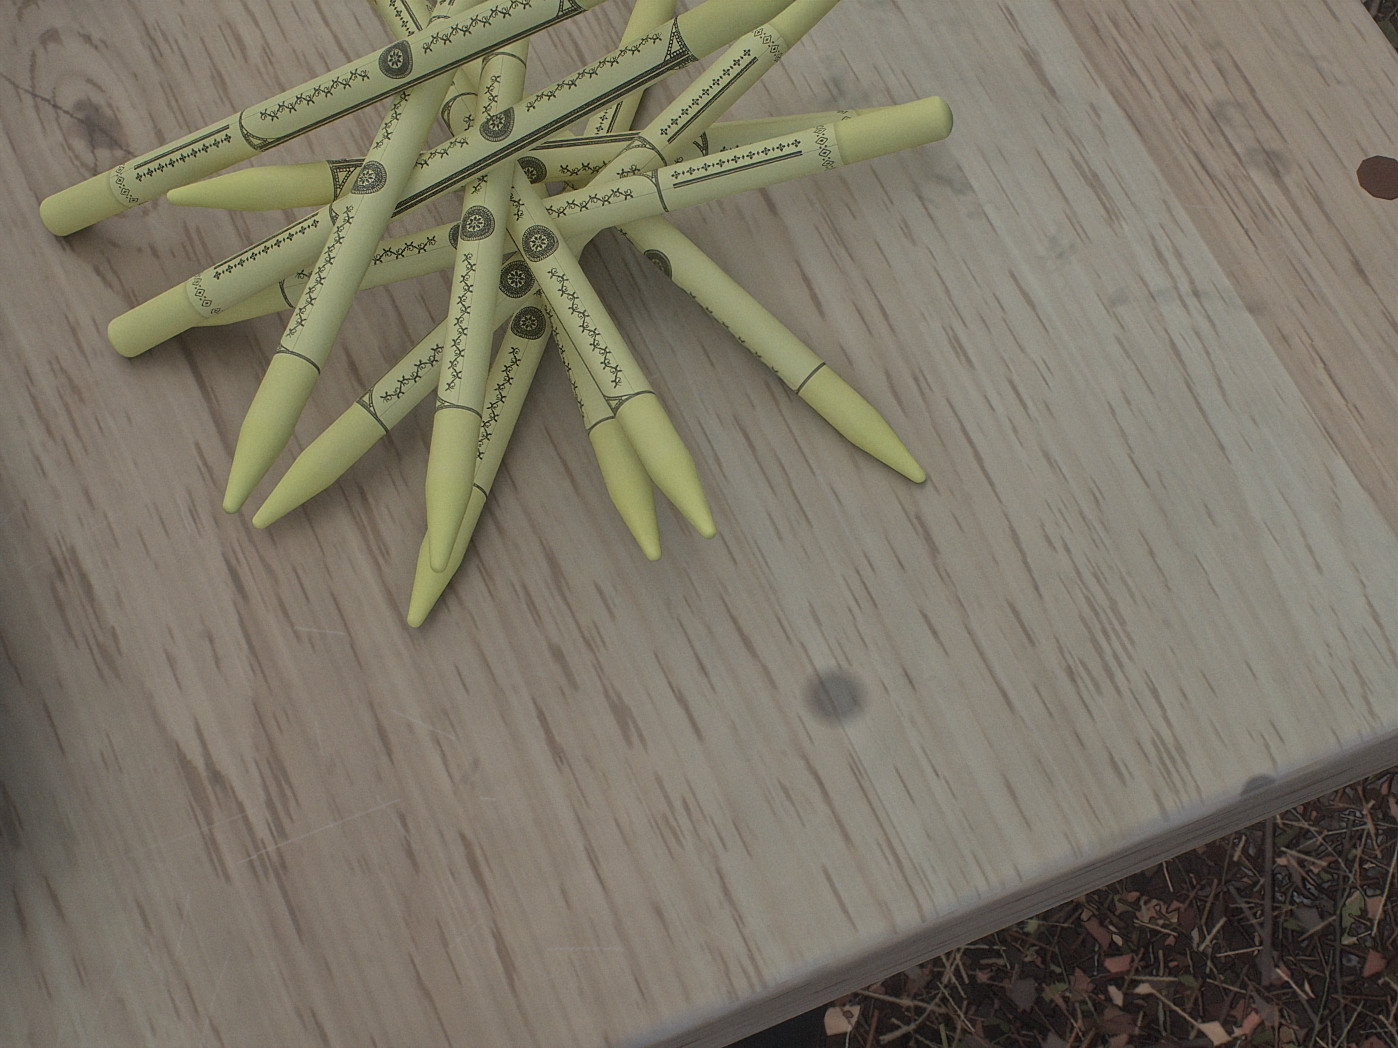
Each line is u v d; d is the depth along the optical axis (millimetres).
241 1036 329
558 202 364
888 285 397
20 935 333
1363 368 398
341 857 342
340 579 362
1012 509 379
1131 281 402
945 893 348
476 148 347
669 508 374
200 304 366
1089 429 388
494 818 347
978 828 354
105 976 331
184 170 367
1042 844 354
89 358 376
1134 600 374
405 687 355
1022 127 415
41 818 341
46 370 374
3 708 348
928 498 379
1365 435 392
